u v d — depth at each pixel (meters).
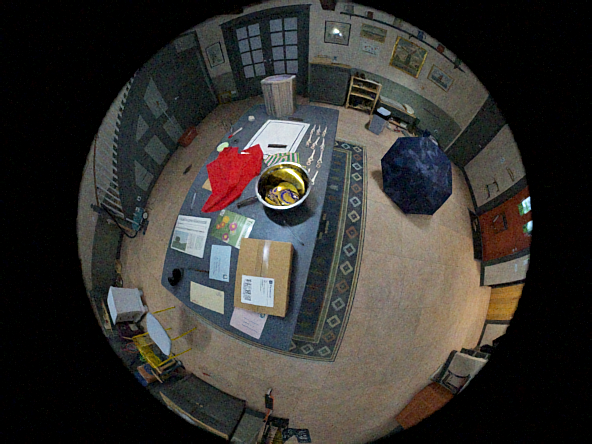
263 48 1.130
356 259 1.315
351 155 1.727
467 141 1.185
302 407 0.687
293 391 0.815
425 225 1.432
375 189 1.569
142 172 1.256
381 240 1.377
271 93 0.673
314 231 0.599
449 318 0.982
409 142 1.116
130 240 1.305
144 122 0.795
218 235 0.588
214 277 0.528
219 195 0.647
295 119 0.851
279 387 0.834
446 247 1.331
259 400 0.710
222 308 0.486
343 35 0.684
